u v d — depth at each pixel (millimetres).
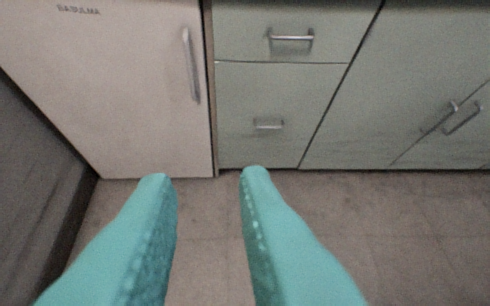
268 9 544
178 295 919
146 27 565
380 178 1266
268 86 717
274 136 917
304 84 719
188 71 616
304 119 846
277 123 856
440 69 709
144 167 1055
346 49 635
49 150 868
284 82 708
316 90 740
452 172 1319
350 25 585
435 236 1120
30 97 721
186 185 1164
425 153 1071
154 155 983
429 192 1242
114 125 827
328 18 568
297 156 1042
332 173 1262
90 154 957
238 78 688
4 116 708
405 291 988
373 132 929
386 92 766
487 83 765
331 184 1225
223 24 565
